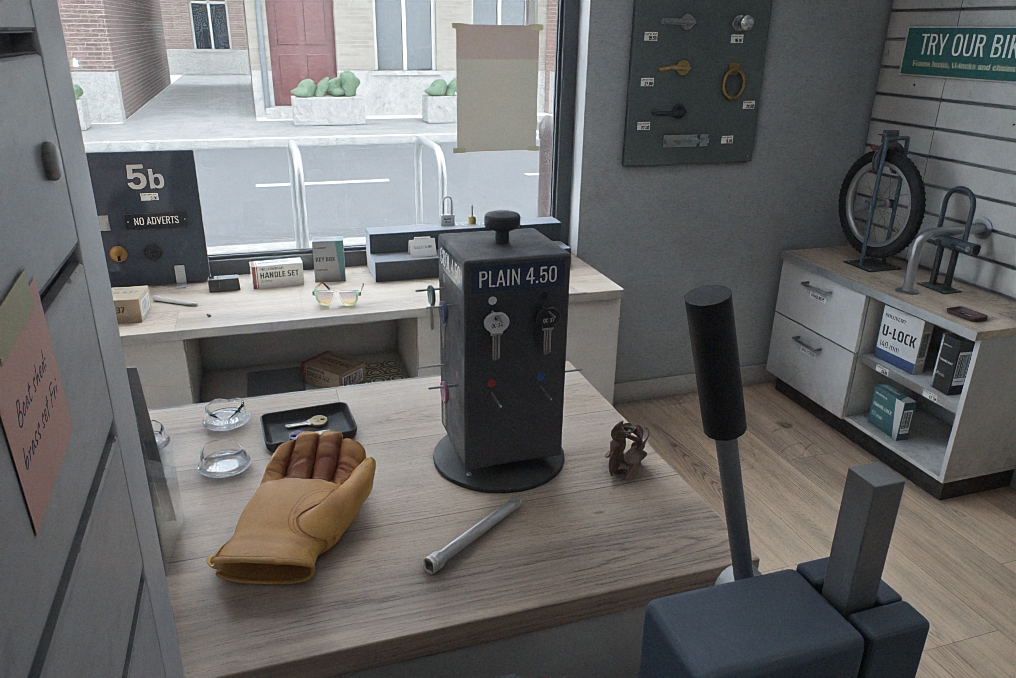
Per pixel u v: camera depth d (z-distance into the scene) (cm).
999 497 253.8
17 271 28.3
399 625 69.9
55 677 27.8
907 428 267.2
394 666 70.1
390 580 75.6
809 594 44.8
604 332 254.1
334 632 68.9
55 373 31.5
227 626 69.4
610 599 75.0
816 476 264.2
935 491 252.6
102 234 234.2
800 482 260.5
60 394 31.9
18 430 26.4
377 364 261.6
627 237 288.2
